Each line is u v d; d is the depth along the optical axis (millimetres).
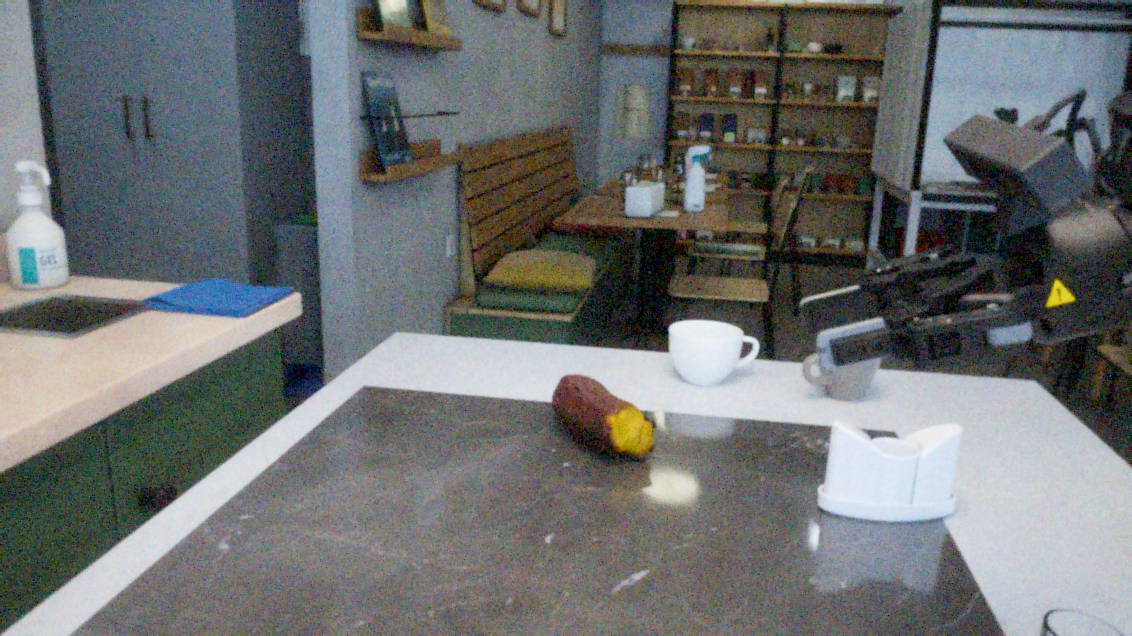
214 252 3211
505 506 767
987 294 459
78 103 3158
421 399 1023
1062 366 2984
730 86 6077
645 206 3098
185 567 652
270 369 1093
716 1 5883
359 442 894
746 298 3190
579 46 5574
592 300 3677
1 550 676
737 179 6504
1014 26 5253
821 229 6484
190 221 3196
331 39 2162
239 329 963
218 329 932
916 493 755
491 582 648
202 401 947
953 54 5409
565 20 4917
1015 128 452
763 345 4187
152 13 3016
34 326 1013
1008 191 454
